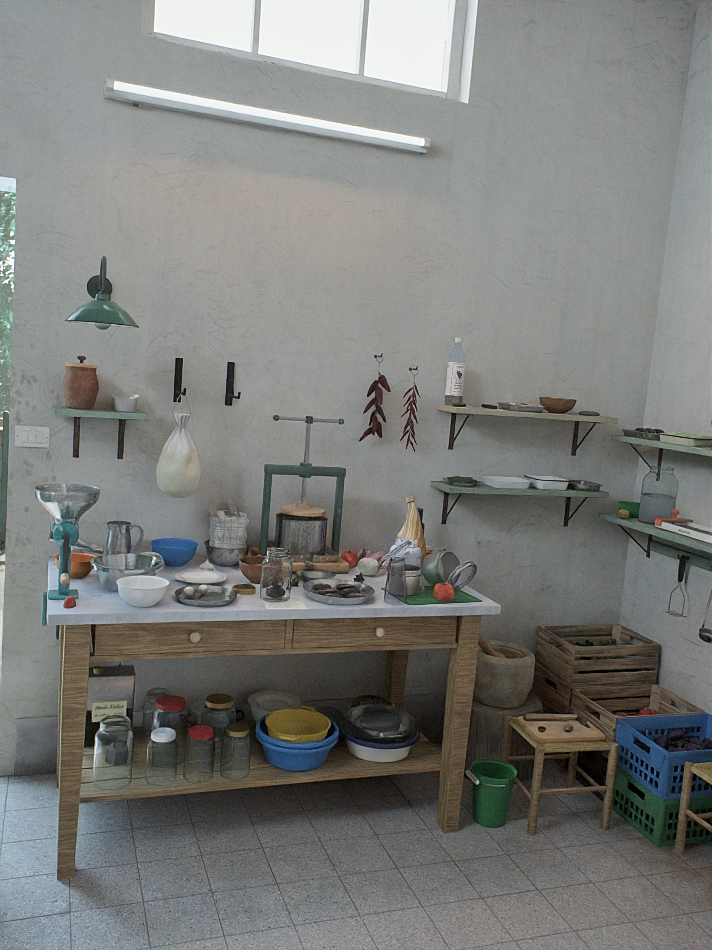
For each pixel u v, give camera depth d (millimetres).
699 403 3697
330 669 3688
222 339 3339
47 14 2991
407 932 2571
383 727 3186
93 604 2651
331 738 3051
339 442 3557
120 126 3114
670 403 3868
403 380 3612
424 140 3409
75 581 2894
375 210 3468
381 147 3433
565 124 3691
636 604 4039
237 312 3344
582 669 3716
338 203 3415
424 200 3531
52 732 3322
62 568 2612
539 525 3931
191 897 2653
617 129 3776
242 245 3314
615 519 3822
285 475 3500
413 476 3689
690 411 3746
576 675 3710
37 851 2832
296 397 3469
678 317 3841
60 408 3035
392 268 3526
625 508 3855
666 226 3928
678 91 3848
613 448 4004
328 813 3206
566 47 3642
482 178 3601
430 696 3849
